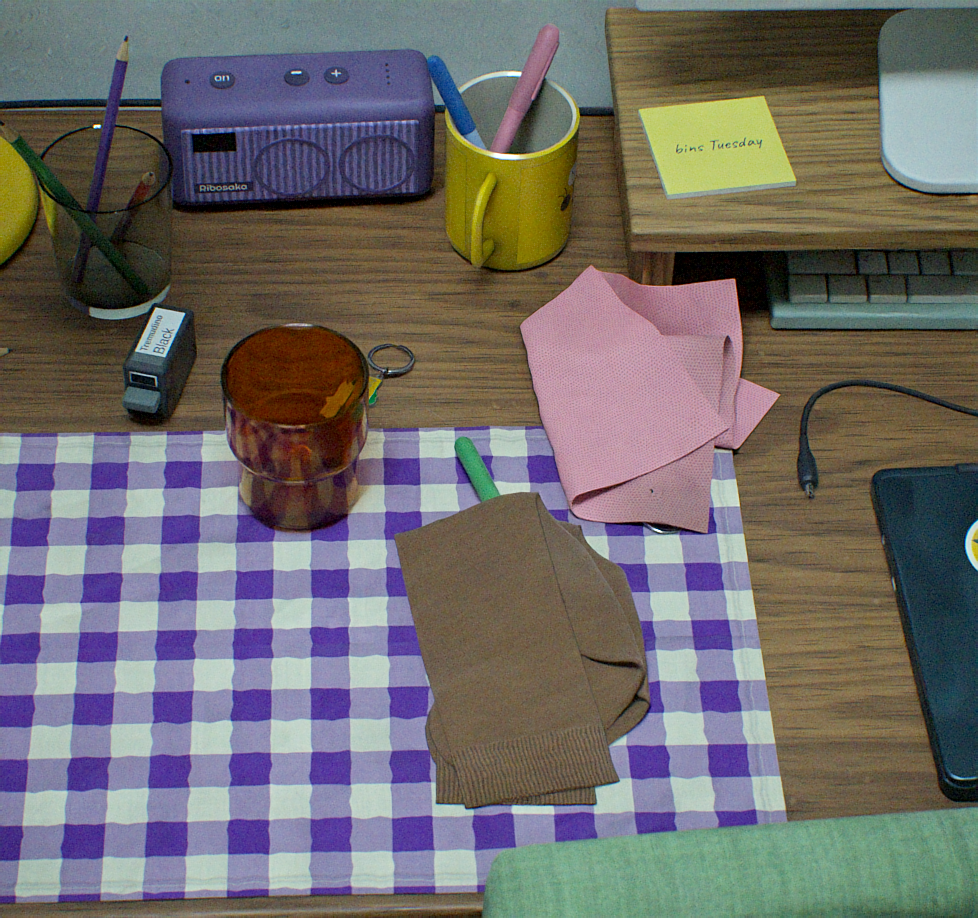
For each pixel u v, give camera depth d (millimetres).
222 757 1414
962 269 1647
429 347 1623
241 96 1648
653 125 1607
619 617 1468
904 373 1620
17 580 1491
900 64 1636
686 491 1543
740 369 1595
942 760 1405
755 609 1493
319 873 1368
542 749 1412
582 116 1770
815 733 1437
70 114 1757
